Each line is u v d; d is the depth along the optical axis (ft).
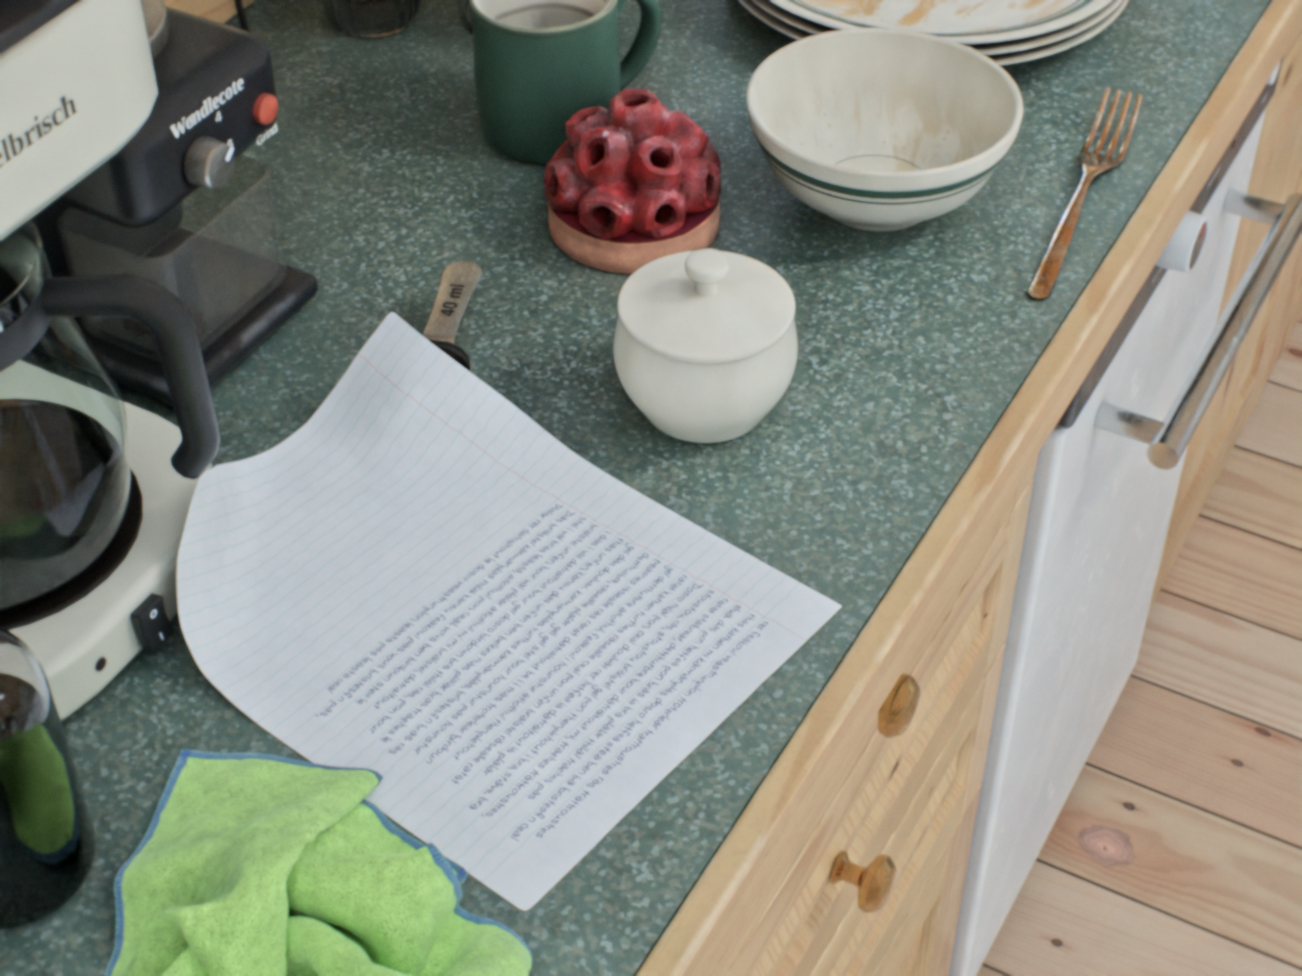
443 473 3.233
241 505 3.150
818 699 2.887
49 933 2.601
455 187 3.835
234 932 2.418
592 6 3.887
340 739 2.835
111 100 2.470
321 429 3.294
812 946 3.793
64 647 2.793
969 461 3.255
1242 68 4.130
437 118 4.013
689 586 3.051
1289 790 6.526
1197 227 4.213
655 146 3.546
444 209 3.782
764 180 3.844
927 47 3.820
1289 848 6.356
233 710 2.879
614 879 2.658
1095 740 6.175
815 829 3.514
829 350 3.466
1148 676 6.895
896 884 4.340
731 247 3.687
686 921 2.607
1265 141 5.604
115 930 2.604
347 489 3.215
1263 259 4.721
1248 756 6.632
